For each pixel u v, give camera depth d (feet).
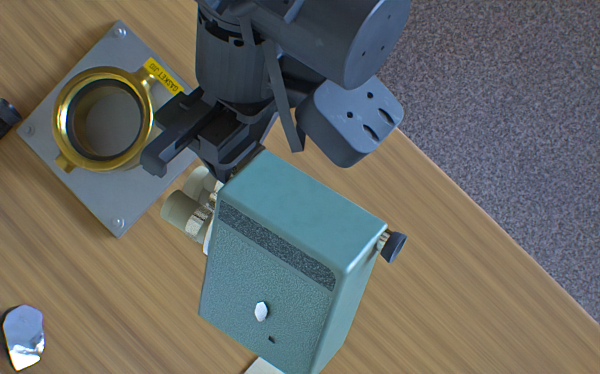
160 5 2.974
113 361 2.904
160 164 1.780
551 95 5.823
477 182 5.813
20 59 2.991
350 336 2.868
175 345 2.896
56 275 2.934
